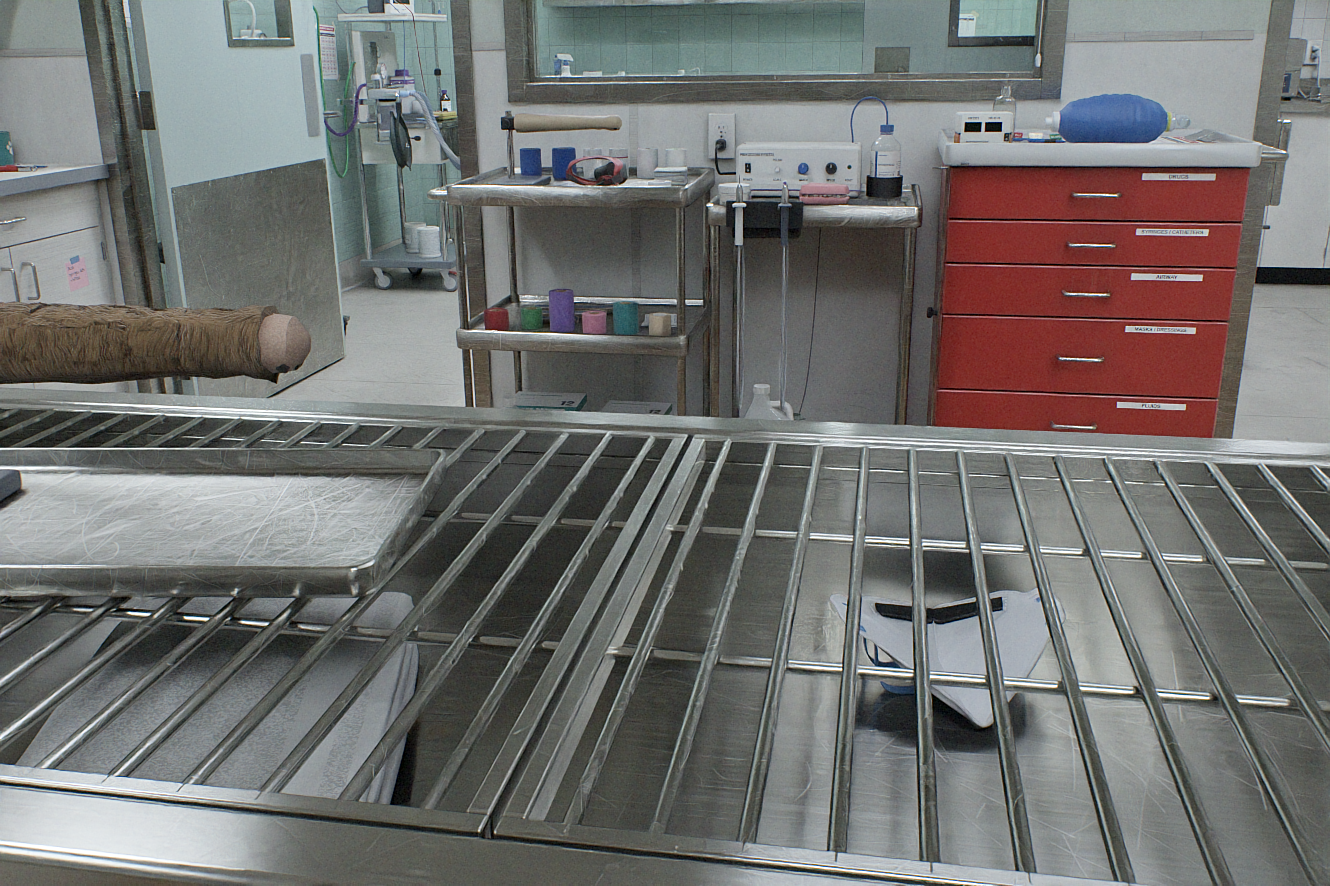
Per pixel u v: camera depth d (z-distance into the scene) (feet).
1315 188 19.556
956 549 2.633
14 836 1.638
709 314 10.721
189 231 12.736
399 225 23.261
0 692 2.054
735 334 11.011
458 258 9.806
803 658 3.094
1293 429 12.854
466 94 10.952
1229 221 8.643
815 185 9.445
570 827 1.650
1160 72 9.874
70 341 2.482
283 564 2.472
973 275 9.089
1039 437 3.214
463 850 1.596
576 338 9.792
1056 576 3.253
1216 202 8.617
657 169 10.011
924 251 10.669
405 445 3.441
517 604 3.416
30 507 2.802
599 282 11.310
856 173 9.934
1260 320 17.786
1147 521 3.161
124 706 1.994
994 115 8.827
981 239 8.997
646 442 3.242
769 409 11.387
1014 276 9.036
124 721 2.488
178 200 12.520
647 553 2.534
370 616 2.948
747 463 3.271
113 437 3.617
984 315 9.197
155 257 12.480
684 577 3.460
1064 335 9.102
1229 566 2.438
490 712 1.949
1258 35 9.659
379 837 1.625
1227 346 10.405
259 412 3.557
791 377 11.251
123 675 2.660
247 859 1.584
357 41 19.632
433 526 2.698
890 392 11.120
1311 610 2.260
